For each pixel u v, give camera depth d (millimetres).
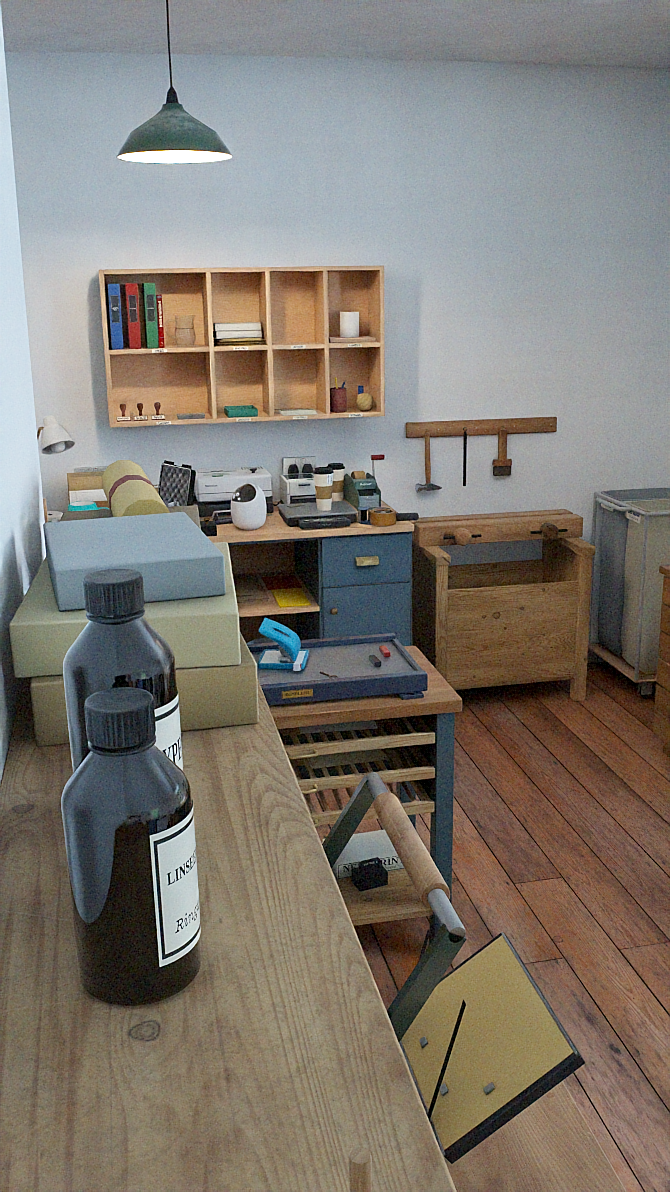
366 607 4327
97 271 4376
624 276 4838
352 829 1271
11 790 647
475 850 3566
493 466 4916
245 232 4454
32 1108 392
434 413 4827
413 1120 384
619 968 2930
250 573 4827
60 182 4257
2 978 468
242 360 4584
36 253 4310
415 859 1066
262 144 4375
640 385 4994
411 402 4792
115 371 4488
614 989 2842
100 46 4058
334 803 3909
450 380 4802
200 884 542
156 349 4292
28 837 591
